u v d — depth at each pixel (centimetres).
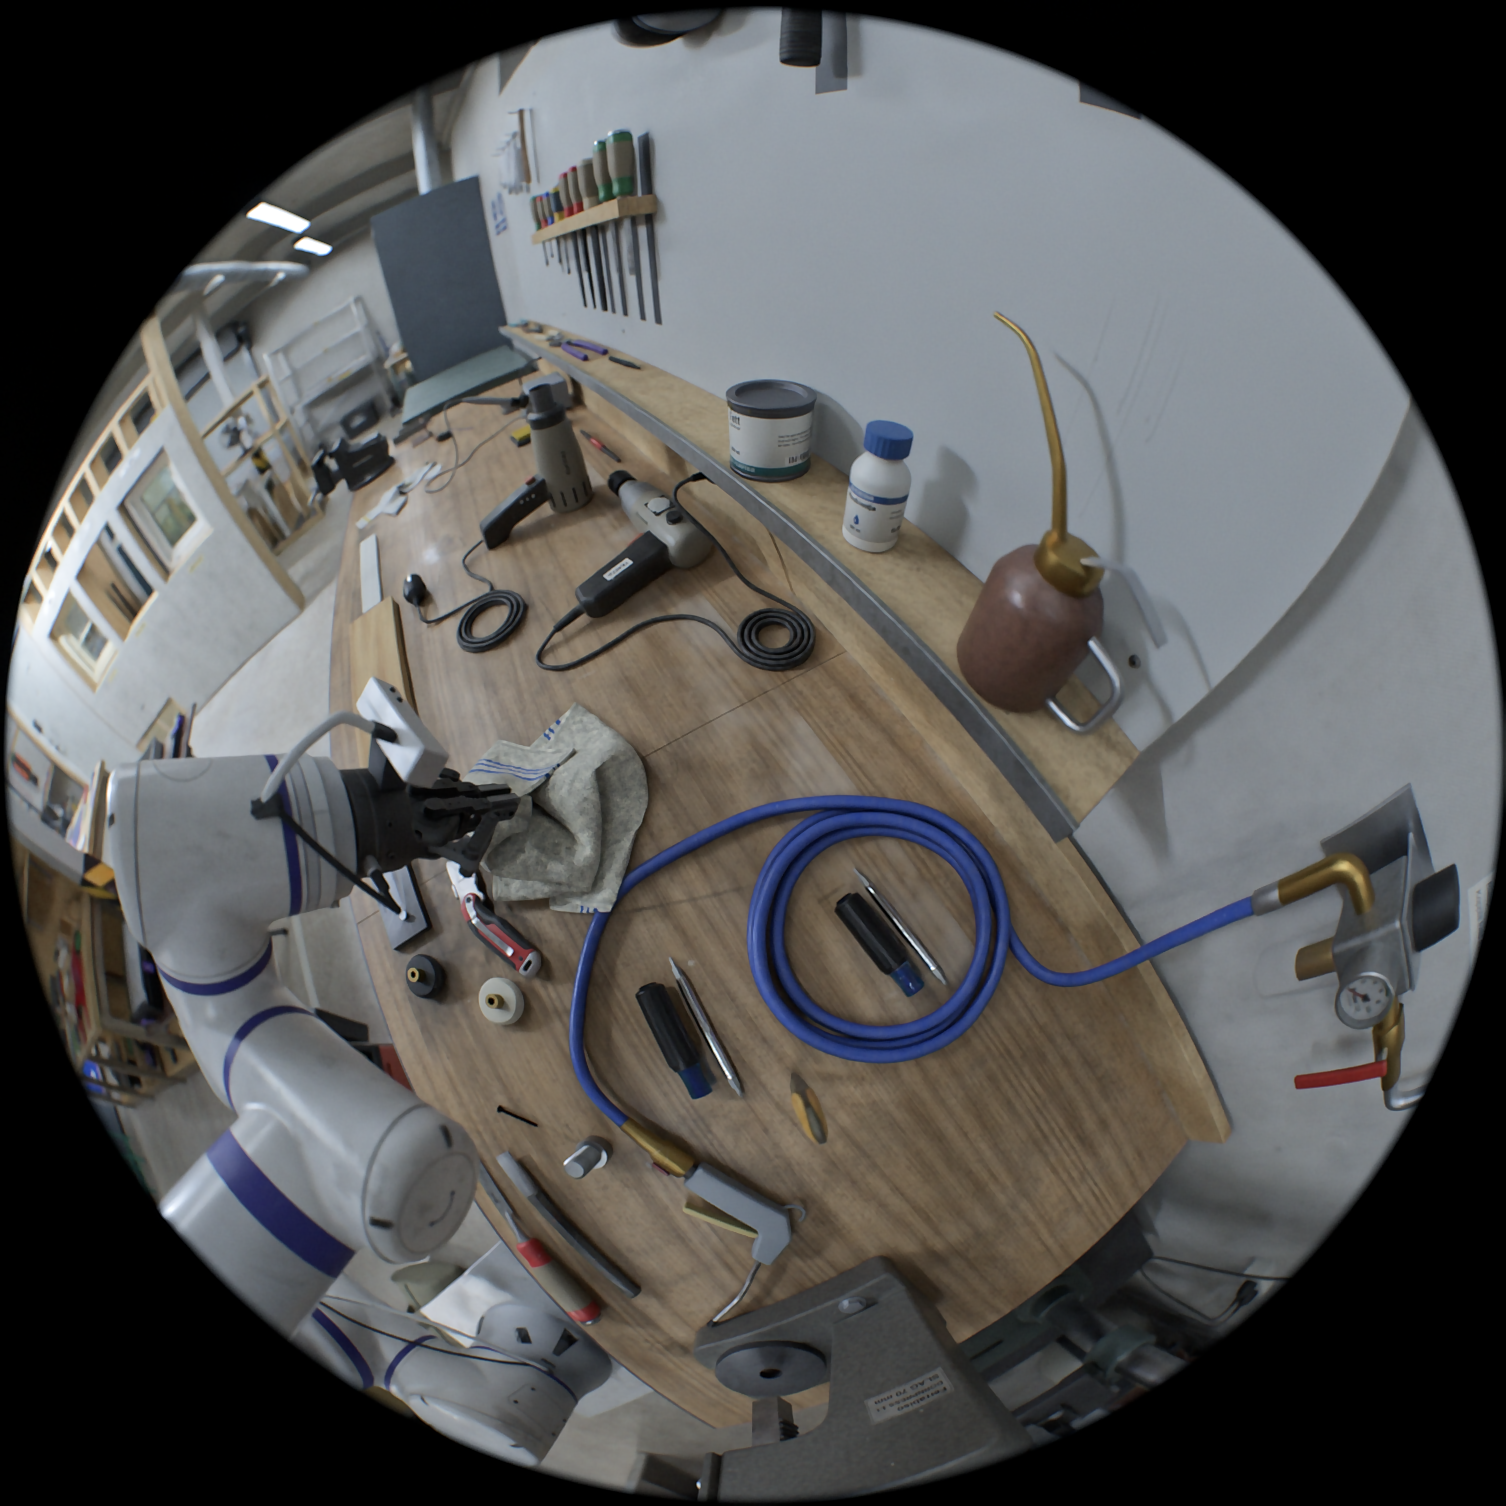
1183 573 18.0
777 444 35.5
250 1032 11.3
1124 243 7.6
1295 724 15.6
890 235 18.0
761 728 52.9
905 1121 34.4
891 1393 8.4
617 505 72.9
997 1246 25.8
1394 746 8.0
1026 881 44.6
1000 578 23.2
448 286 104.9
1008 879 44.8
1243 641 16.0
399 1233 8.5
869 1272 24.5
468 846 29.7
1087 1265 34.2
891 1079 36.4
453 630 61.0
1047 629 21.7
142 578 213.7
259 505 210.8
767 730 52.8
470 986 39.7
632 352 60.0
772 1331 20.0
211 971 11.1
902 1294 21.1
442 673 57.4
